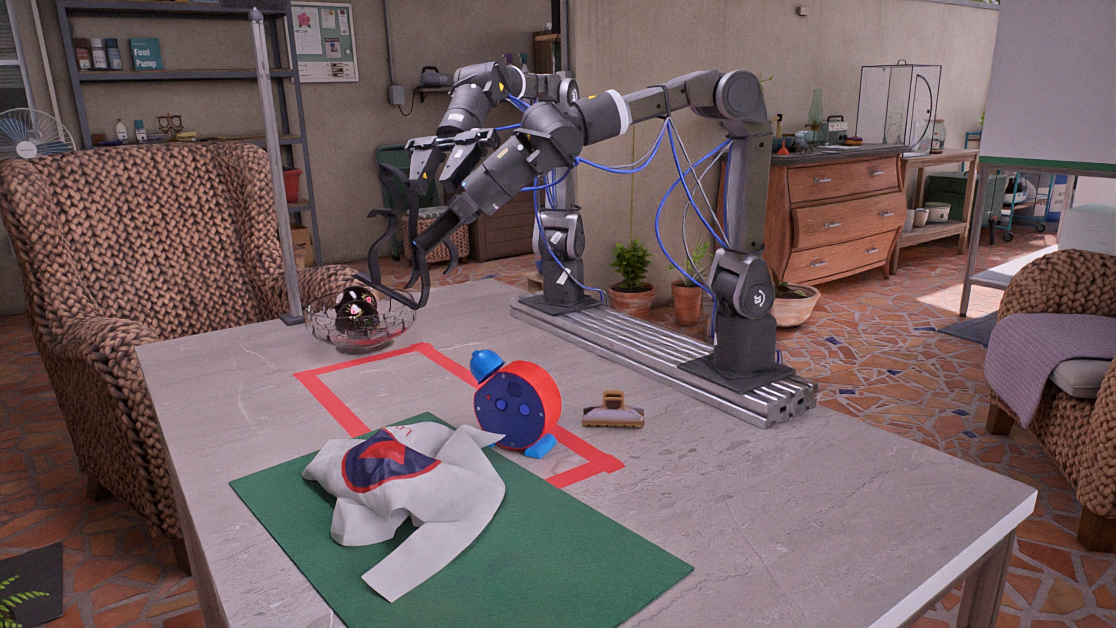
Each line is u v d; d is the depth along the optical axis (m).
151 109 4.244
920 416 2.548
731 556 0.704
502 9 5.429
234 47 4.426
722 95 0.884
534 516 0.773
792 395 0.993
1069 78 3.021
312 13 4.628
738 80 0.884
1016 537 1.843
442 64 5.256
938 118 5.177
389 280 4.644
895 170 4.160
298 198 4.747
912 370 2.965
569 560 0.698
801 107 4.234
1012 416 2.205
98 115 4.093
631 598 0.643
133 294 2.093
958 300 3.922
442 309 1.550
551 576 0.675
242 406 1.078
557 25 3.376
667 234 3.832
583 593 0.651
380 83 5.021
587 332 1.271
